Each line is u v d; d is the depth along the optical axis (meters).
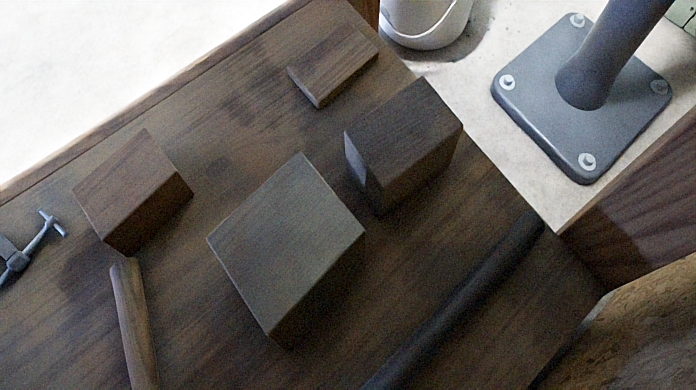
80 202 0.490
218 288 0.509
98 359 0.477
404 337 0.480
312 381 0.462
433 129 0.490
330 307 0.496
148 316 0.483
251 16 1.008
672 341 0.414
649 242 0.410
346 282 0.480
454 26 0.906
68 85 0.933
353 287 0.505
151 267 0.522
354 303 0.497
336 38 0.649
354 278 0.501
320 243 0.402
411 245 0.526
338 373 0.465
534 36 0.959
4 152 0.862
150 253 0.529
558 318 0.484
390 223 0.539
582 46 0.789
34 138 0.875
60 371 0.473
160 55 0.964
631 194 0.400
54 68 0.955
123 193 0.494
